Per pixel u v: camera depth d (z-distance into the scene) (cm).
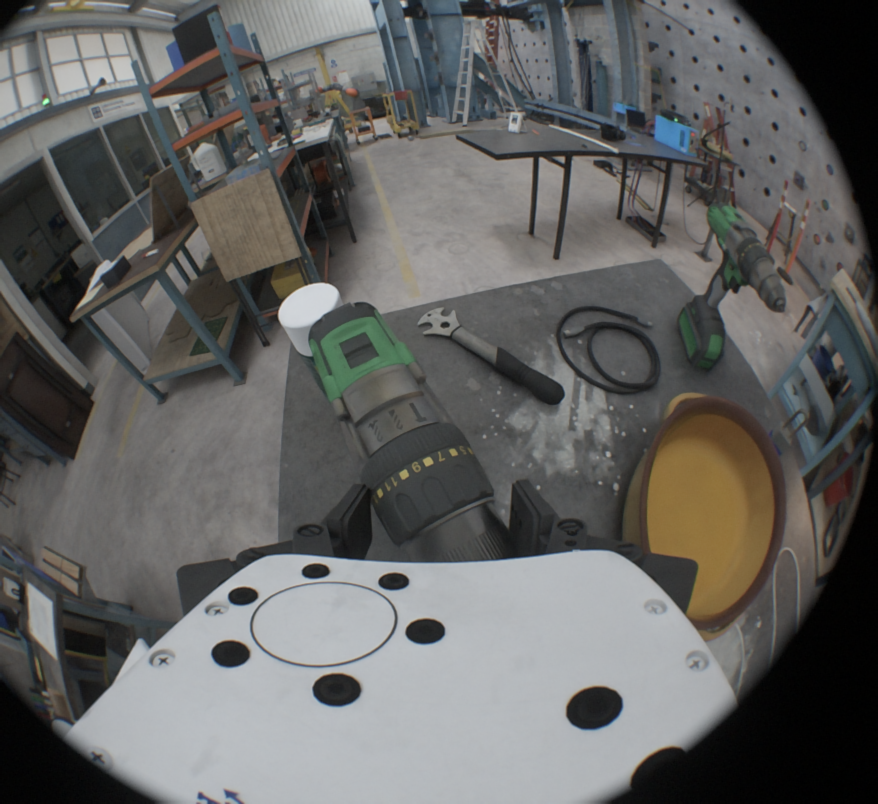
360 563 6.5
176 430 147.2
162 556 99.4
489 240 197.0
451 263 187.4
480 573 5.6
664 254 154.6
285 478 37.3
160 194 107.1
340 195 201.0
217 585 6.6
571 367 38.0
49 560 49.2
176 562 97.3
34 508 122.1
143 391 176.6
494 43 536.6
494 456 33.6
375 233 233.9
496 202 234.4
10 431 108.1
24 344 124.6
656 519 21.7
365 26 826.5
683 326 35.2
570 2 183.2
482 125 478.5
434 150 380.0
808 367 41.8
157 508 116.6
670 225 175.8
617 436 30.4
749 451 17.0
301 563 6.4
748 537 12.5
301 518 33.4
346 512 10.7
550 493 29.0
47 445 135.8
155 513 114.8
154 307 257.5
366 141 518.2
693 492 21.3
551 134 134.4
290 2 679.3
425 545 11.1
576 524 8.0
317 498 34.8
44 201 279.1
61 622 28.4
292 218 135.4
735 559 12.5
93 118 169.3
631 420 31.0
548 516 8.7
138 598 84.0
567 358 38.7
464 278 175.3
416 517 11.5
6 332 119.7
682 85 171.3
